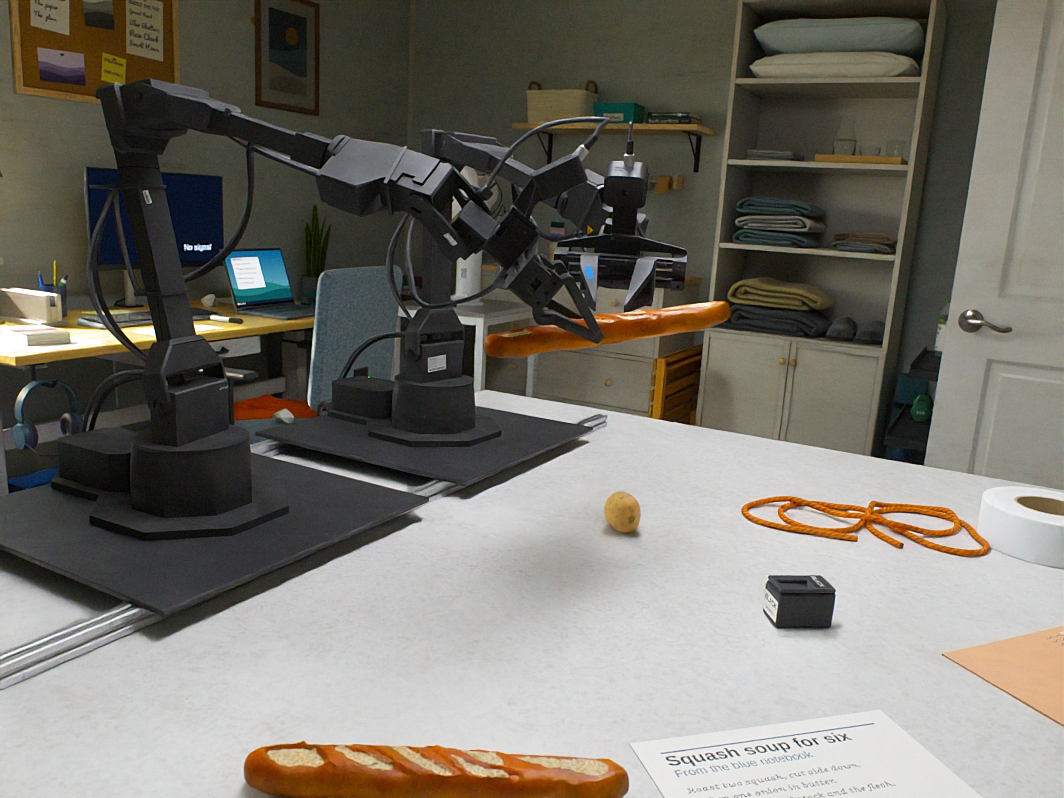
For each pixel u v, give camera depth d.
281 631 0.761
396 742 0.614
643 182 0.953
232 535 0.898
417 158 0.812
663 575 0.928
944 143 3.265
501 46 4.075
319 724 0.629
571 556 0.965
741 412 3.398
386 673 0.703
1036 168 2.285
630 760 0.608
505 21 4.041
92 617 0.722
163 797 0.542
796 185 3.527
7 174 2.673
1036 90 2.253
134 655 0.706
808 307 3.273
